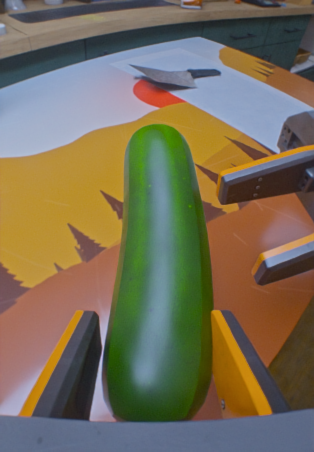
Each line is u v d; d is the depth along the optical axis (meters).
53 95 0.514
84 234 0.305
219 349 0.088
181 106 0.511
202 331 0.095
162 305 0.096
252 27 1.174
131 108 0.492
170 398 0.079
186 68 0.652
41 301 0.250
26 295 0.252
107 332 0.102
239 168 0.138
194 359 0.088
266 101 0.571
